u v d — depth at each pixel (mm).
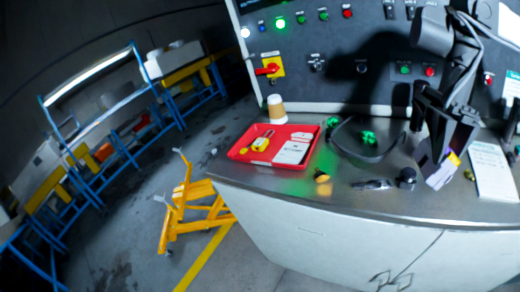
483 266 208
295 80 629
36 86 2113
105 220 1775
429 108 221
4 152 1343
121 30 3976
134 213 1782
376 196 341
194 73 3312
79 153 1688
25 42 1396
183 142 2874
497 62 207
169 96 2884
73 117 3036
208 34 6954
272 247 765
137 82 4887
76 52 2962
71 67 2953
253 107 3197
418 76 403
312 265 703
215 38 3589
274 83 648
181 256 1250
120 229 1605
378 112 547
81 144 1710
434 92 207
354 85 534
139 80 4933
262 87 716
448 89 175
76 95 3268
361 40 437
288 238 598
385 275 478
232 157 558
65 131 3106
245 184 483
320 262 632
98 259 1266
